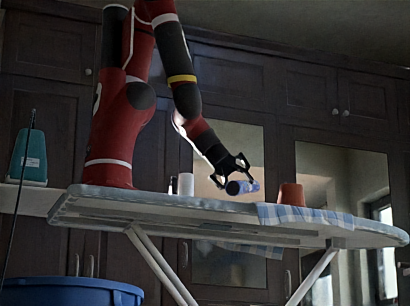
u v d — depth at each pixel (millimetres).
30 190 2204
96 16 4506
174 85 2511
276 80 4834
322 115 4874
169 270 2352
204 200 2304
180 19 5256
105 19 2477
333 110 4879
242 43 4803
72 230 4094
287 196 2559
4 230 3976
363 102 5018
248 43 4812
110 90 2381
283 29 5376
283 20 5261
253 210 2351
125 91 2380
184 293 2348
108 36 2449
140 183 4310
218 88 4675
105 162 2281
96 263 4084
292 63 4916
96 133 2326
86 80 4385
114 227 2447
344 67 5036
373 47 5615
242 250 2731
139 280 4138
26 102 4223
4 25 4328
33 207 2366
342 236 2613
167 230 2496
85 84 4376
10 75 4237
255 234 2595
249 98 4727
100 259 4106
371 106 5031
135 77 2627
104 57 2431
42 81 4292
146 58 2679
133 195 2231
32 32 4362
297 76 4904
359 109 4990
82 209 2290
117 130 2311
